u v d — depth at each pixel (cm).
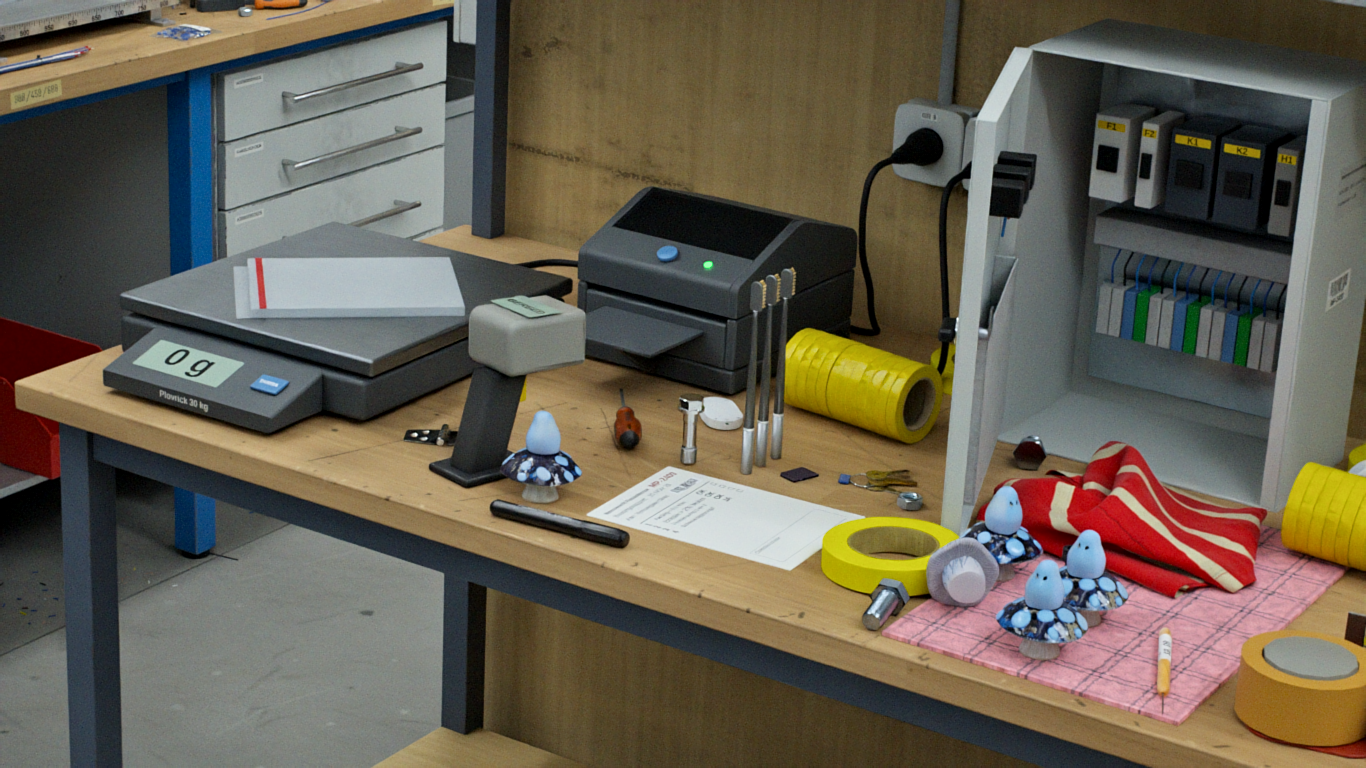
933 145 287.5
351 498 250.1
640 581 233.7
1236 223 258.2
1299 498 239.4
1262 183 256.1
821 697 323.0
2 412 431.2
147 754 387.6
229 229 442.5
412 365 267.9
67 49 408.5
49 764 383.5
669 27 309.8
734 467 258.6
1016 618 218.7
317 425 264.0
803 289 283.8
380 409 264.8
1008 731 221.4
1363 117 249.3
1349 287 257.3
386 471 253.5
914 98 293.2
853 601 230.5
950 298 298.7
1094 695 214.5
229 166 439.0
